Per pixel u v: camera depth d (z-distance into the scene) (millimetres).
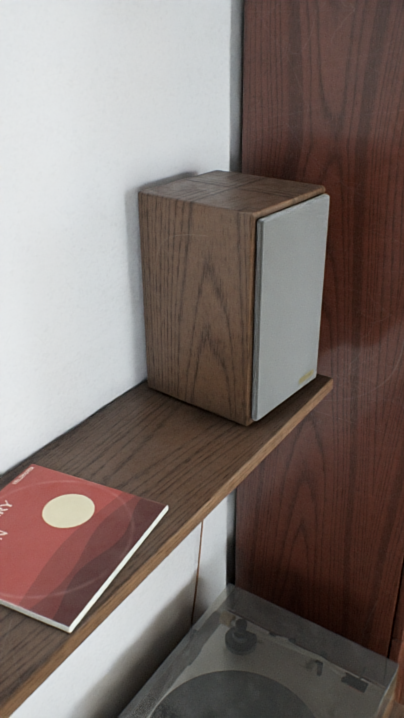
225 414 915
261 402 887
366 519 1201
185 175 989
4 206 726
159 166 932
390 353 1047
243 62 1043
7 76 688
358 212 987
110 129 833
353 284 1037
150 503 758
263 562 1394
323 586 1325
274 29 951
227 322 851
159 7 853
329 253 1039
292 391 950
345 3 886
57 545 700
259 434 890
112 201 869
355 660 1356
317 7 907
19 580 658
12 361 792
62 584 652
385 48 880
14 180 728
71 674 1063
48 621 616
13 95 700
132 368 997
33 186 753
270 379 889
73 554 688
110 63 805
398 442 1102
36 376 832
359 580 1266
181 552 1278
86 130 800
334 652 1381
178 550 1265
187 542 1288
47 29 716
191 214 823
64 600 635
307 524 1284
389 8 859
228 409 907
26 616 626
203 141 1006
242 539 1402
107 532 717
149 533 724
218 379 898
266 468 1287
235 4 988
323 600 1340
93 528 723
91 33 769
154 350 958
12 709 558
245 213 774
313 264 893
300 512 1282
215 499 783
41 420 859
